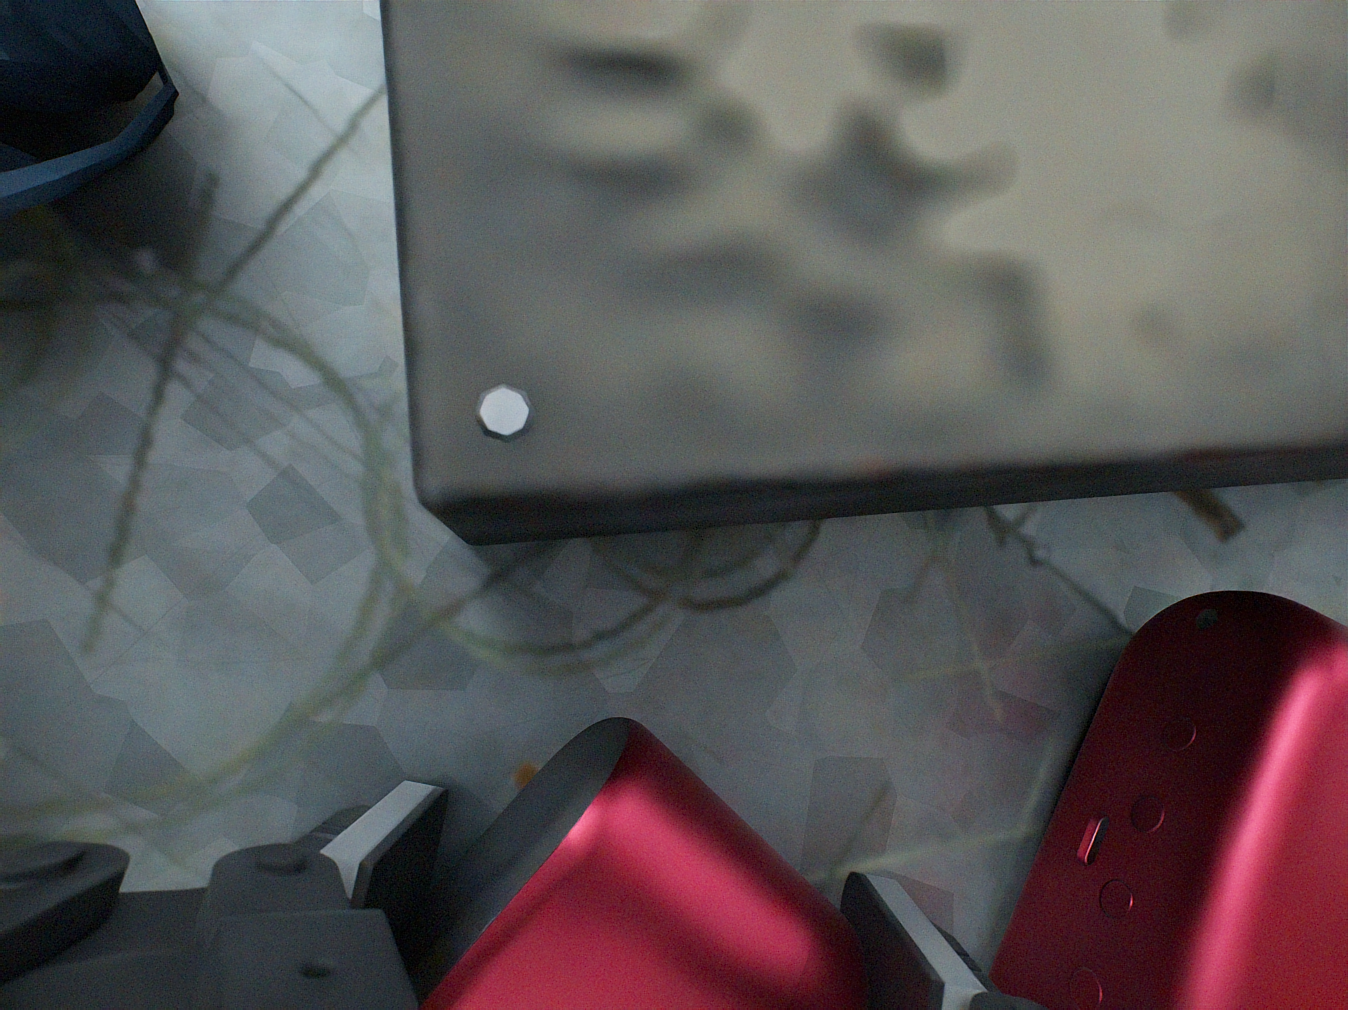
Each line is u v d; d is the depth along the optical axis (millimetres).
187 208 134
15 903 73
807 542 148
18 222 129
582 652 138
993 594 153
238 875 81
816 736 144
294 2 140
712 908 101
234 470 131
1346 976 113
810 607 147
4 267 128
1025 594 155
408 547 135
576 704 137
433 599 135
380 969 59
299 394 134
